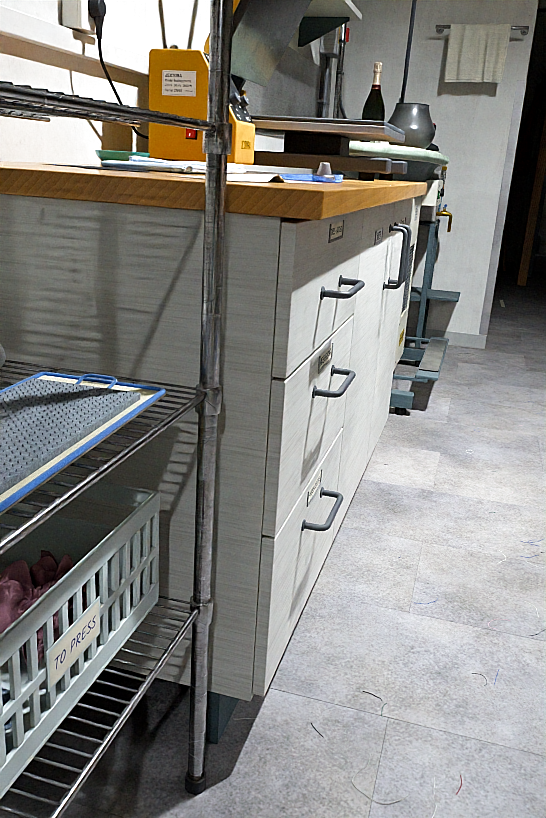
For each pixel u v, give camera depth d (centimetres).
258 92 250.9
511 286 588.9
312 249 91.6
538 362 348.4
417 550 167.8
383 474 208.6
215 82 71.8
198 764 98.4
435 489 200.8
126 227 87.7
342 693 120.6
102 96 155.0
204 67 148.6
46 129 137.6
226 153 73.8
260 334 86.9
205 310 79.0
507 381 312.4
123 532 77.6
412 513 185.8
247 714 114.7
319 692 120.5
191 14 191.4
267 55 183.8
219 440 92.5
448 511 188.2
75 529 90.2
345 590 150.1
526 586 155.8
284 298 85.0
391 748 109.7
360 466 172.1
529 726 115.9
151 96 153.4
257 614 98.8
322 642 133.2
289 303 85.0
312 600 145.9
